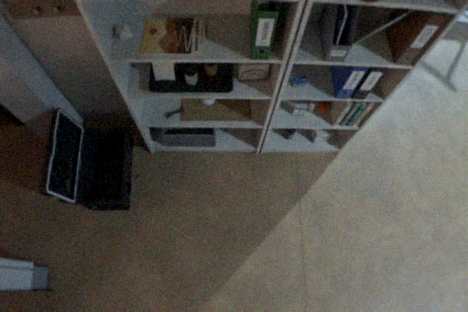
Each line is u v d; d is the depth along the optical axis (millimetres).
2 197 2323
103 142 2434
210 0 1438
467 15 2802
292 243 2230
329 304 2085
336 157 2460
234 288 2122
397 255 2198
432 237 2241
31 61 1781
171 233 2249
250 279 2144
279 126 2038
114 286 2117
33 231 2238
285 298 2100
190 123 2041
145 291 2109
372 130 2545
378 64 1424
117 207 2297
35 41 1694
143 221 2277
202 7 1477
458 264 2169
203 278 2144
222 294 2108
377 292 2110
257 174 2407
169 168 2419
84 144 2228
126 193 2131
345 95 1678
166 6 1470
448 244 2221
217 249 2213
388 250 2211
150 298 2094
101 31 1312
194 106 2079
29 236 2224
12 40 1587
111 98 2274
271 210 2312
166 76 1717
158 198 2337
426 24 1173
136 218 2283
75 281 2122
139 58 1420
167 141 2307
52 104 2051
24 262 1825
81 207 2306
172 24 1485
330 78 1757
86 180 2211
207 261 2184
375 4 1099
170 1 1442
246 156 2457
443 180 2398
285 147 2388
